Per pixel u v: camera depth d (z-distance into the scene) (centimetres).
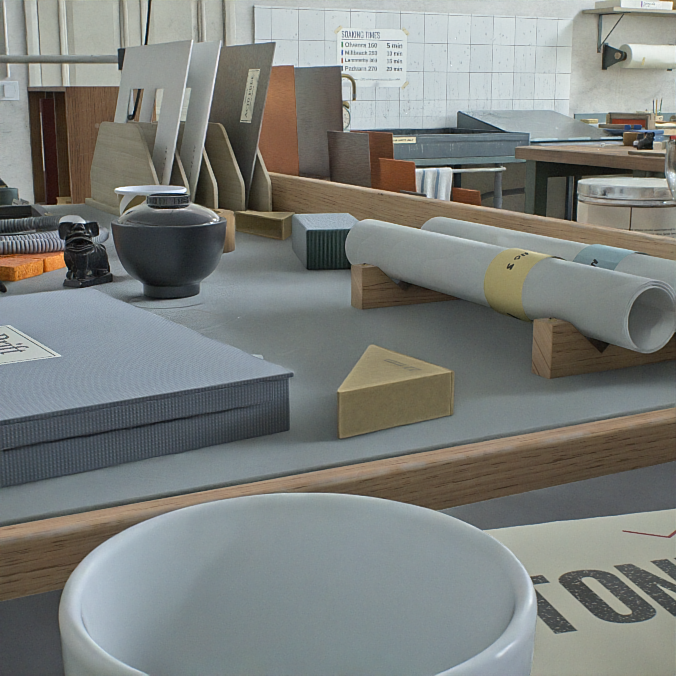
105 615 30.6
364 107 568.2
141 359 66.6
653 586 44.4
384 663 34.5
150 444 59.8
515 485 63.2
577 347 77.1
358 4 555.9
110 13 499.2
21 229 141.2
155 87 171.1
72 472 57.6
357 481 58.0
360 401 63.6
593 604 42.8
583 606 42.7
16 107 487.6
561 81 624.0
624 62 626.4
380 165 231.2
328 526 35.4
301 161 281.9
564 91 626.4
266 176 167.2
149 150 174.1
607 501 53.8
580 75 630.8
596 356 78.1
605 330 74.0
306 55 547.0
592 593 43.8
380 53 566.0
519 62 607.9
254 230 155.1
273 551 35.3
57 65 492.5
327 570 35.4
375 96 569.9
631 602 43.0
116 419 57.9
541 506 53.2
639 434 67.1
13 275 115.0
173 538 33.8
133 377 62.4
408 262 96.2
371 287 100.7
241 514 35.1
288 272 121.4
